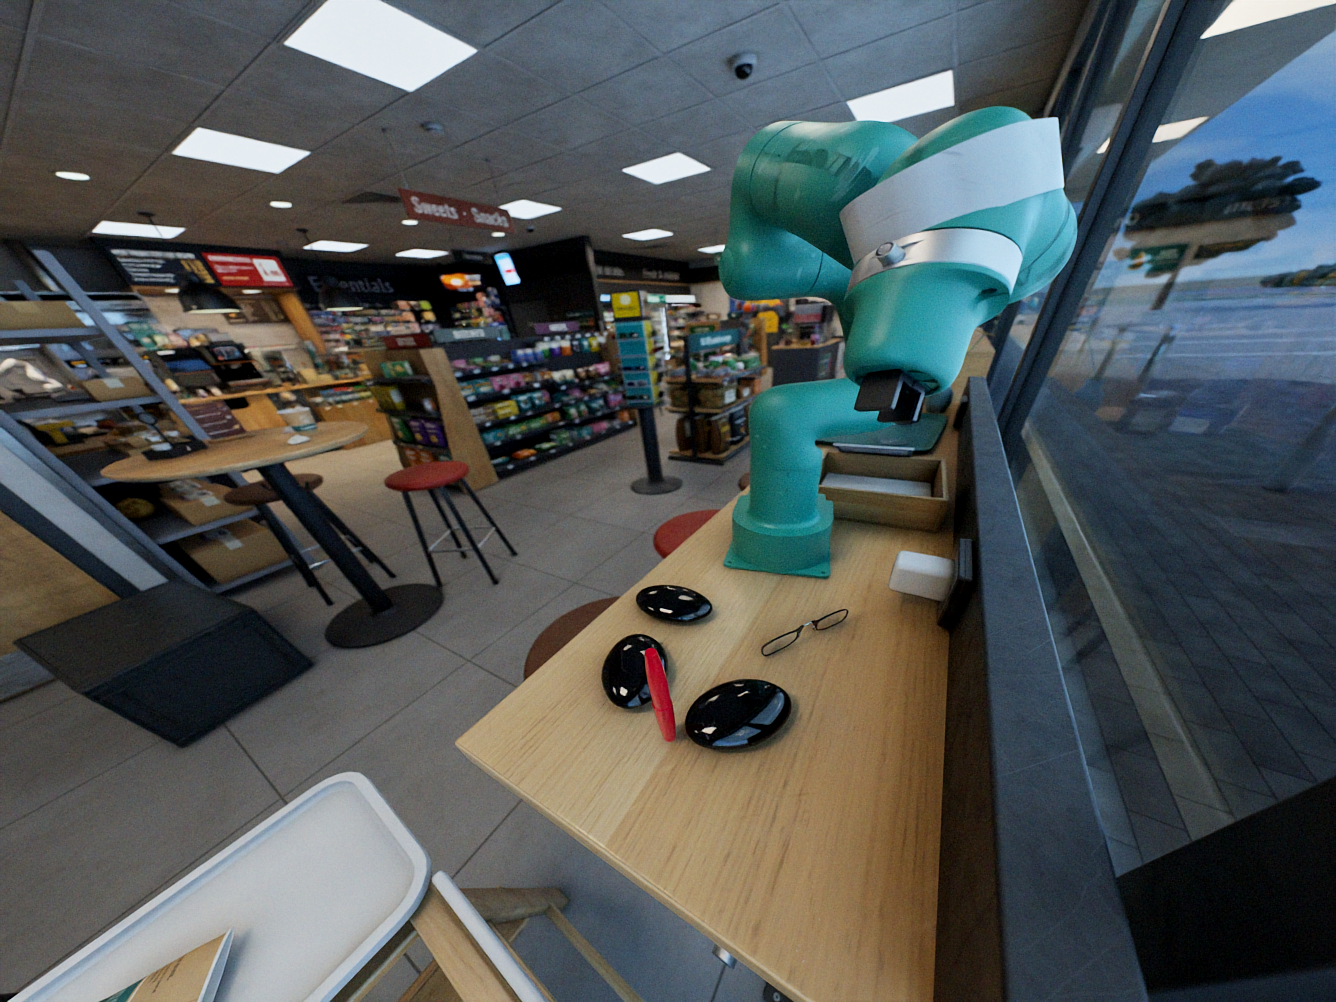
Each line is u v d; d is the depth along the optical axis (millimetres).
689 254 8380
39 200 3236
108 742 1354
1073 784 193
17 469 1452
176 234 4394
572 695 362
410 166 3118
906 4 1806
